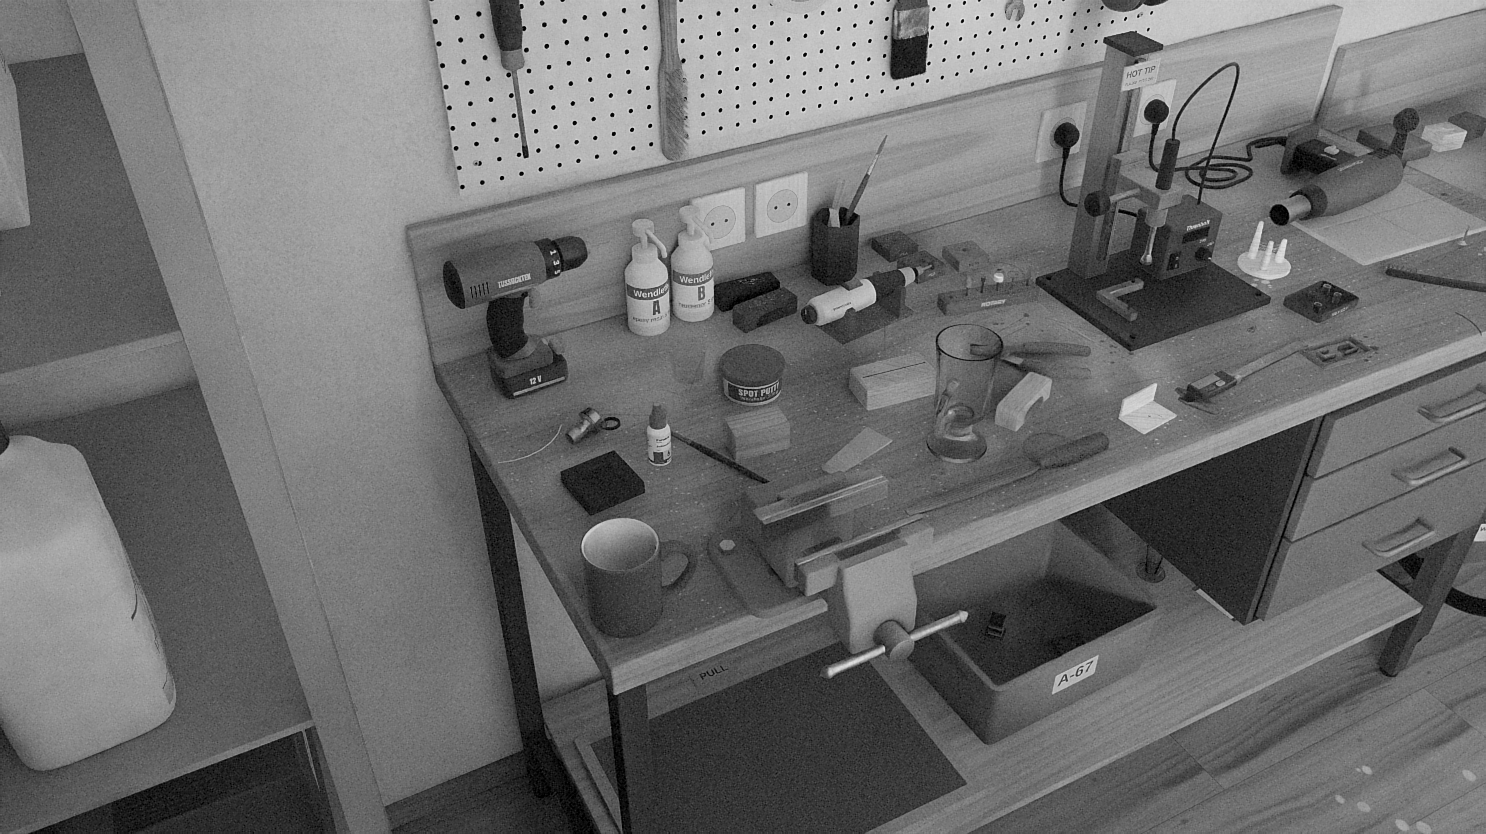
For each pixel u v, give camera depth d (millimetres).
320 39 1366
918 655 2094
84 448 1374
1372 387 1607
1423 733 2249
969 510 1392
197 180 1387
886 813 1871
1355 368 1601
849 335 1658
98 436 1391
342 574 1781
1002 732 1984
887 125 1768
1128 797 2146
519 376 1559
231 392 863
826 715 2020
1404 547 1906
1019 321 1701
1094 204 1577
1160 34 1954
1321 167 1972
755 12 1570
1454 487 1956
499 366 1543
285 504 934
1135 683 2090
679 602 1284
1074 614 2212
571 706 2066
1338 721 2272
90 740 1028
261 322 1514
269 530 940
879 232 1872
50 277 882
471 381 1605
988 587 2215
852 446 1482
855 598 1157
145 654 1023
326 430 1639
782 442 1475
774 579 1289
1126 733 2008
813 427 1518
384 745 2011
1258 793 2151
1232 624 2194
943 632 1985
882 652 1163
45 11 1233
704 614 1270
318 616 1007
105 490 1317
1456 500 1986
